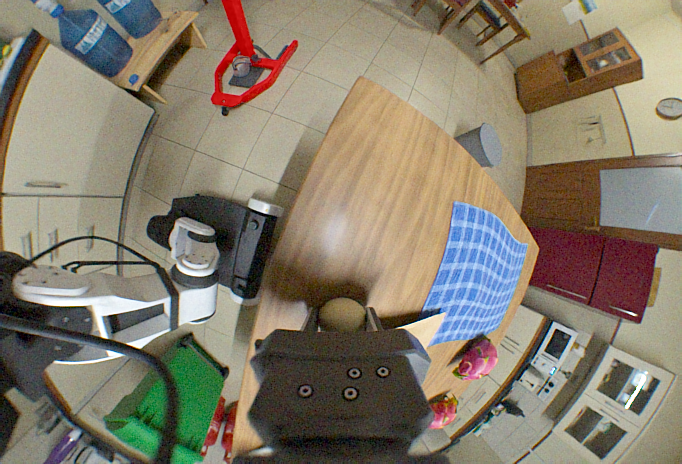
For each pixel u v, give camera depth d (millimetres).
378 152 162
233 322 912
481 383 917
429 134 175
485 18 787
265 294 150
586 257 506
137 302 151
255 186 879
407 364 68
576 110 755
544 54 827
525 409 544
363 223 166
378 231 171
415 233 182
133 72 302
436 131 177
